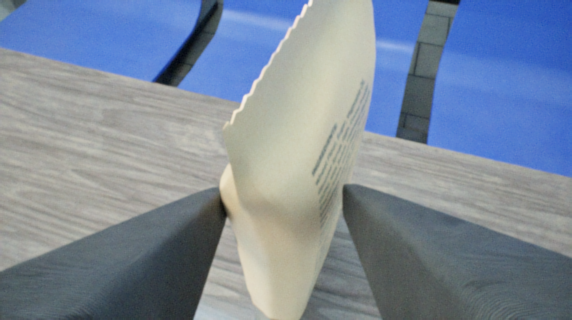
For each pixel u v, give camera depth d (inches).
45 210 9.74
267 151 2.83
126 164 10.55
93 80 12.46
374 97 31.68
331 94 3.52
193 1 37.14
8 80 12.46
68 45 35.69
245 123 2.47
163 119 11.49
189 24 36.99
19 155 10.74
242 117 2.39
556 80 31.61
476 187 10.08
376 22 33.51
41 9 38.88
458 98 31.60
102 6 39.00
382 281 2.49
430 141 28.57
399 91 31.88
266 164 2.82
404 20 32.68
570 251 9.07
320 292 8.54
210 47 35.23
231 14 36.56
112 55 34.86
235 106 11.78
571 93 31.29
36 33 36.68
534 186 10.10
